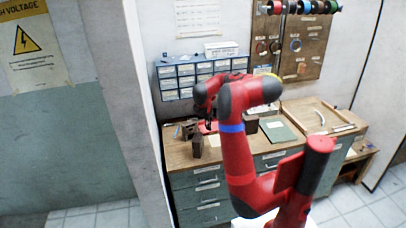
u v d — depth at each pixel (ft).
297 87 6.137
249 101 2.256
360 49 5.948
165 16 4.337
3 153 5.025
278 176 2.183
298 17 4.920
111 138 5.585
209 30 4.682
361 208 6.214
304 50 5.441
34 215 6.328
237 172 2.328
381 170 6.179
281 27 4.987
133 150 3.302
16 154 5.140
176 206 4.881
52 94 4.598
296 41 5.250
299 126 5.007
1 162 5.144
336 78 6.315
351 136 5.085
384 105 5.837
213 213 5.389
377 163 6.310
